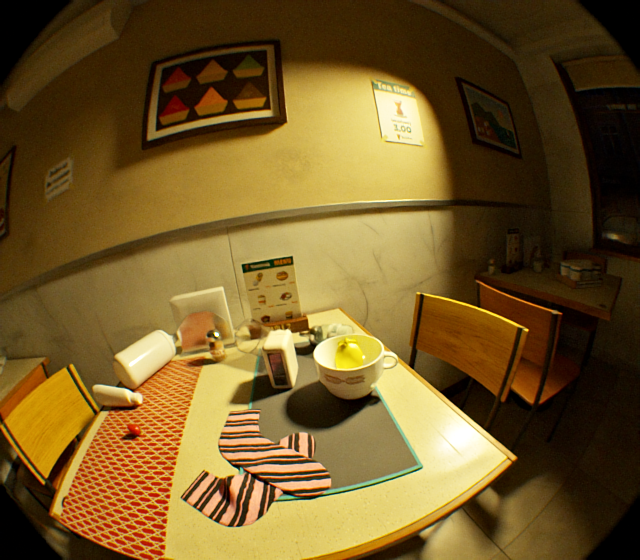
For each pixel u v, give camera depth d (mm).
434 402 336
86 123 425
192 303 586
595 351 918
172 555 89
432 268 956
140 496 159
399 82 744
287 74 631
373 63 696
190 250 684
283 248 769
